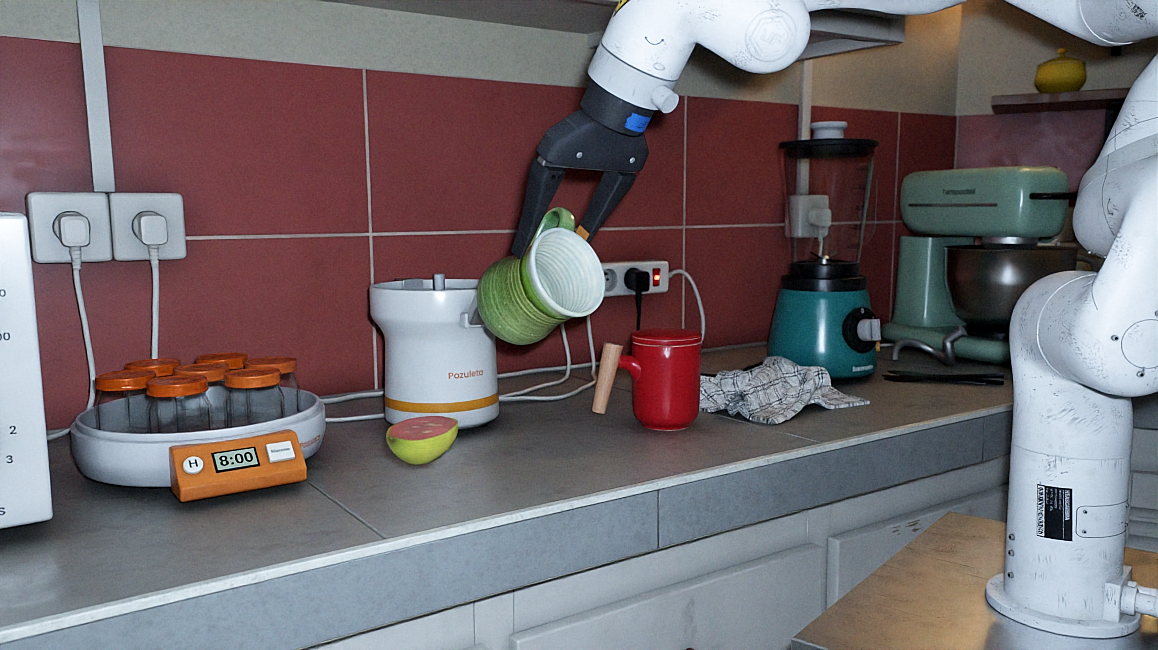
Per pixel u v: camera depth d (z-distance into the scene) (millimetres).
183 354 1216
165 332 1201
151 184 1173
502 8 1322
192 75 1186
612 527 897
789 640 1159
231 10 1213
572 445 1065
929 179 1734
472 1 1276
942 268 1762
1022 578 856
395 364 1112
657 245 1648
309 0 1268
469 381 1109
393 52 1342
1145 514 1502
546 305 867
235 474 871
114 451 882
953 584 927
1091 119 1990
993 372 1511
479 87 1415
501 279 900
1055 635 821
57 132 1110
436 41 1378
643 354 1118
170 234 1154
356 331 1346
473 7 1315
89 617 642
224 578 693
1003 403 1281
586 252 917
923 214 1750
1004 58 2054
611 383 1120
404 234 1373
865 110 1921
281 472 891
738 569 1102
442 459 1010
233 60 1212
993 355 1561
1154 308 720
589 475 947
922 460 1171
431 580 790
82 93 1121
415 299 1067
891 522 1263
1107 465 811
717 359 1649
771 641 1140
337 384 1339
